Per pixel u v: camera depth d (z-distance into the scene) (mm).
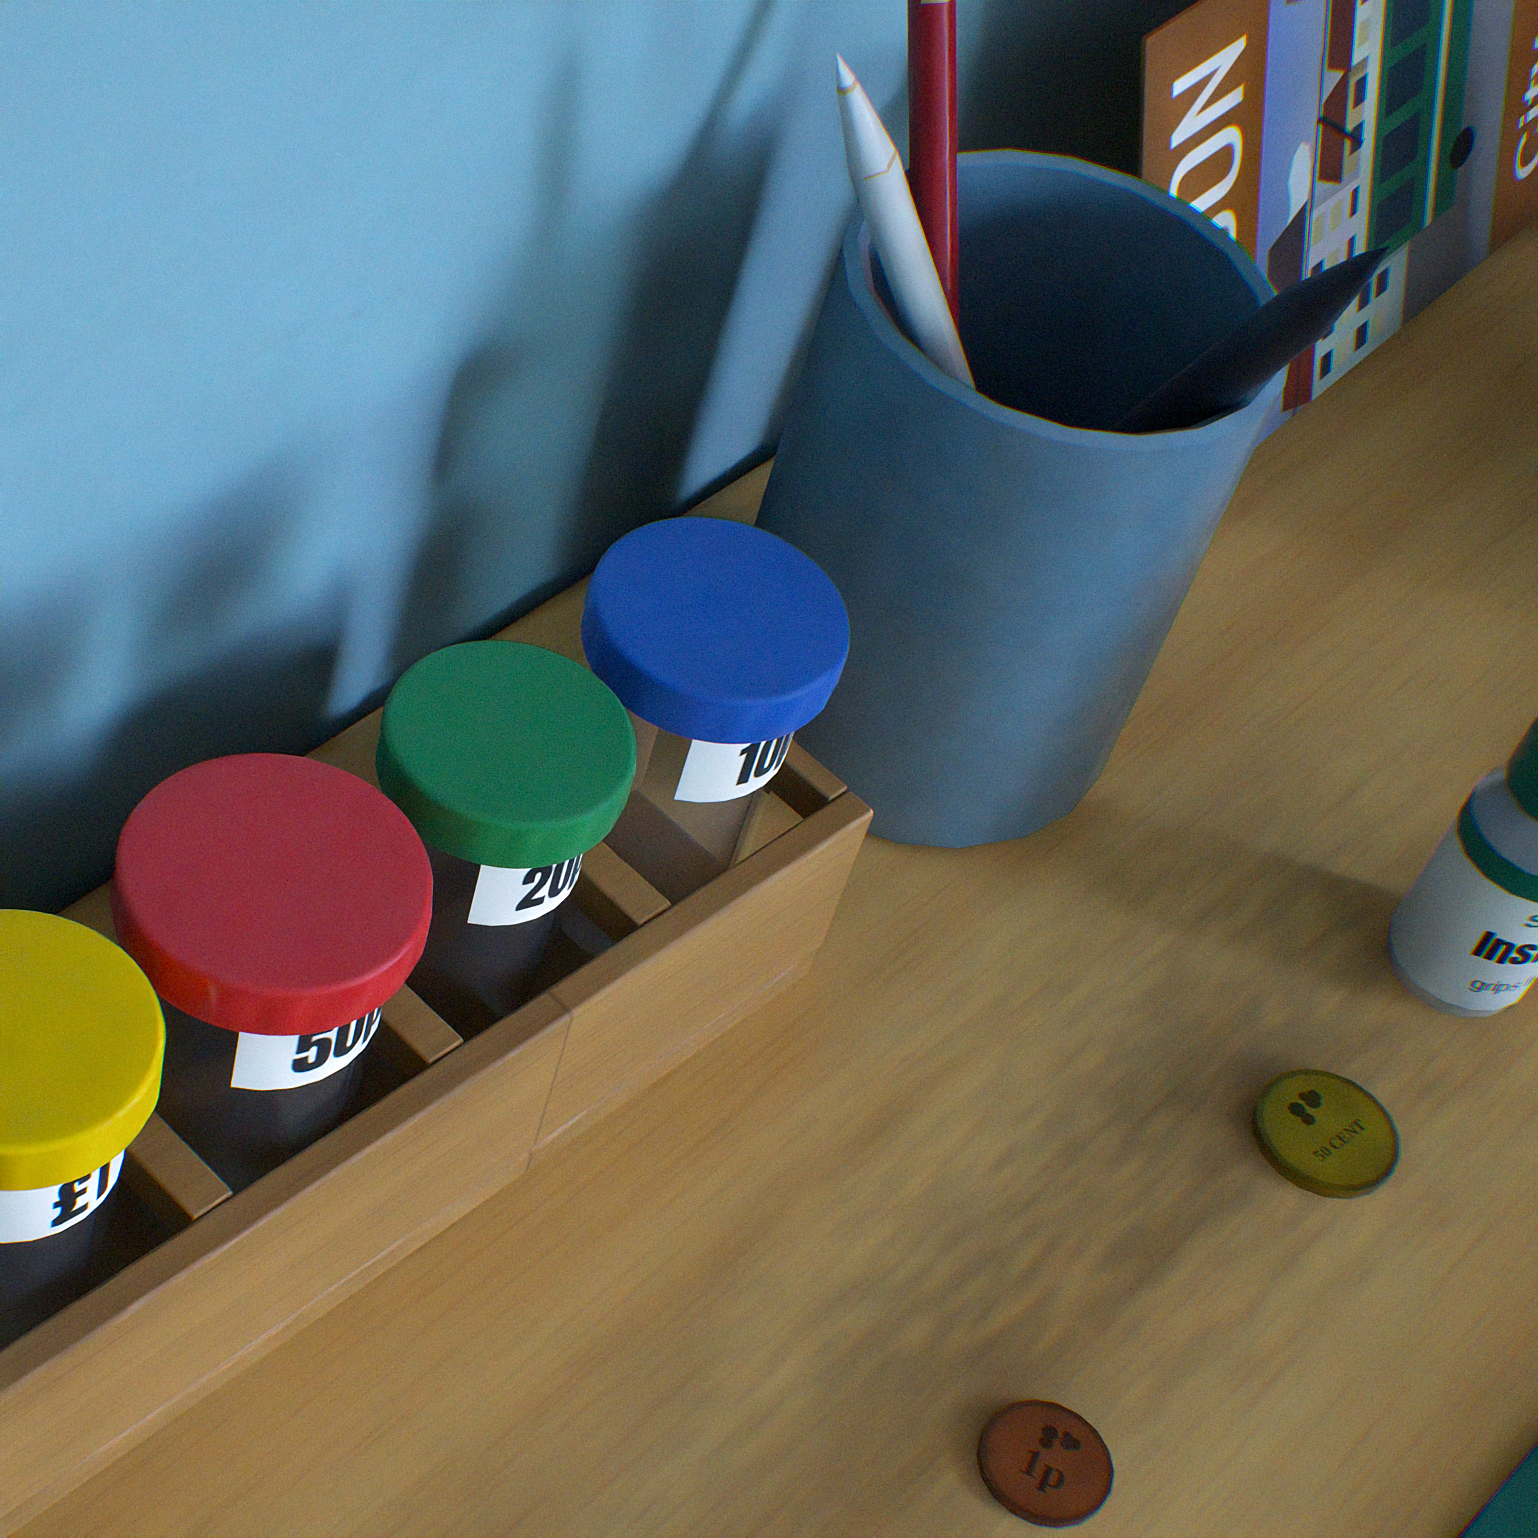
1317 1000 506
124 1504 409
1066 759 499
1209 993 503
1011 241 493
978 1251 460
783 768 463
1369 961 514
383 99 403
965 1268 458
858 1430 436
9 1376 371
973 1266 459
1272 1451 446
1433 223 613
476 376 472
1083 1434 441
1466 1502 447
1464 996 503
